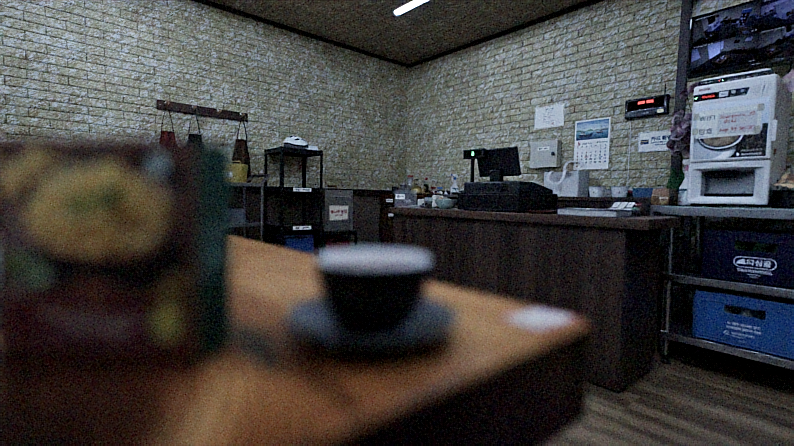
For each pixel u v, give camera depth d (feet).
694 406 5.446
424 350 0.868
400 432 0.663
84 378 0.723
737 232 6.099
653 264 6.373
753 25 7.017
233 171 11.894
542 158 12.769
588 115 11.951
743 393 5.870
